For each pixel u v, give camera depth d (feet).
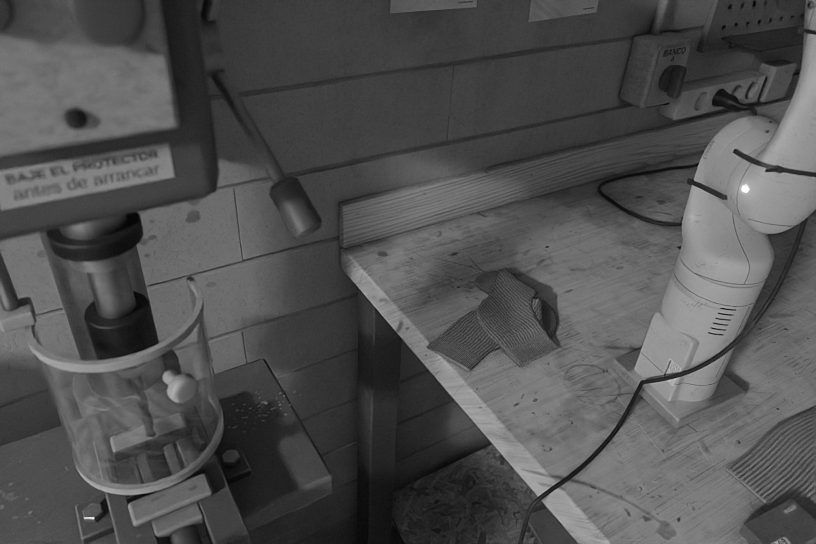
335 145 3.113
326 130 3.043
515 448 2.401
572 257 3.440
